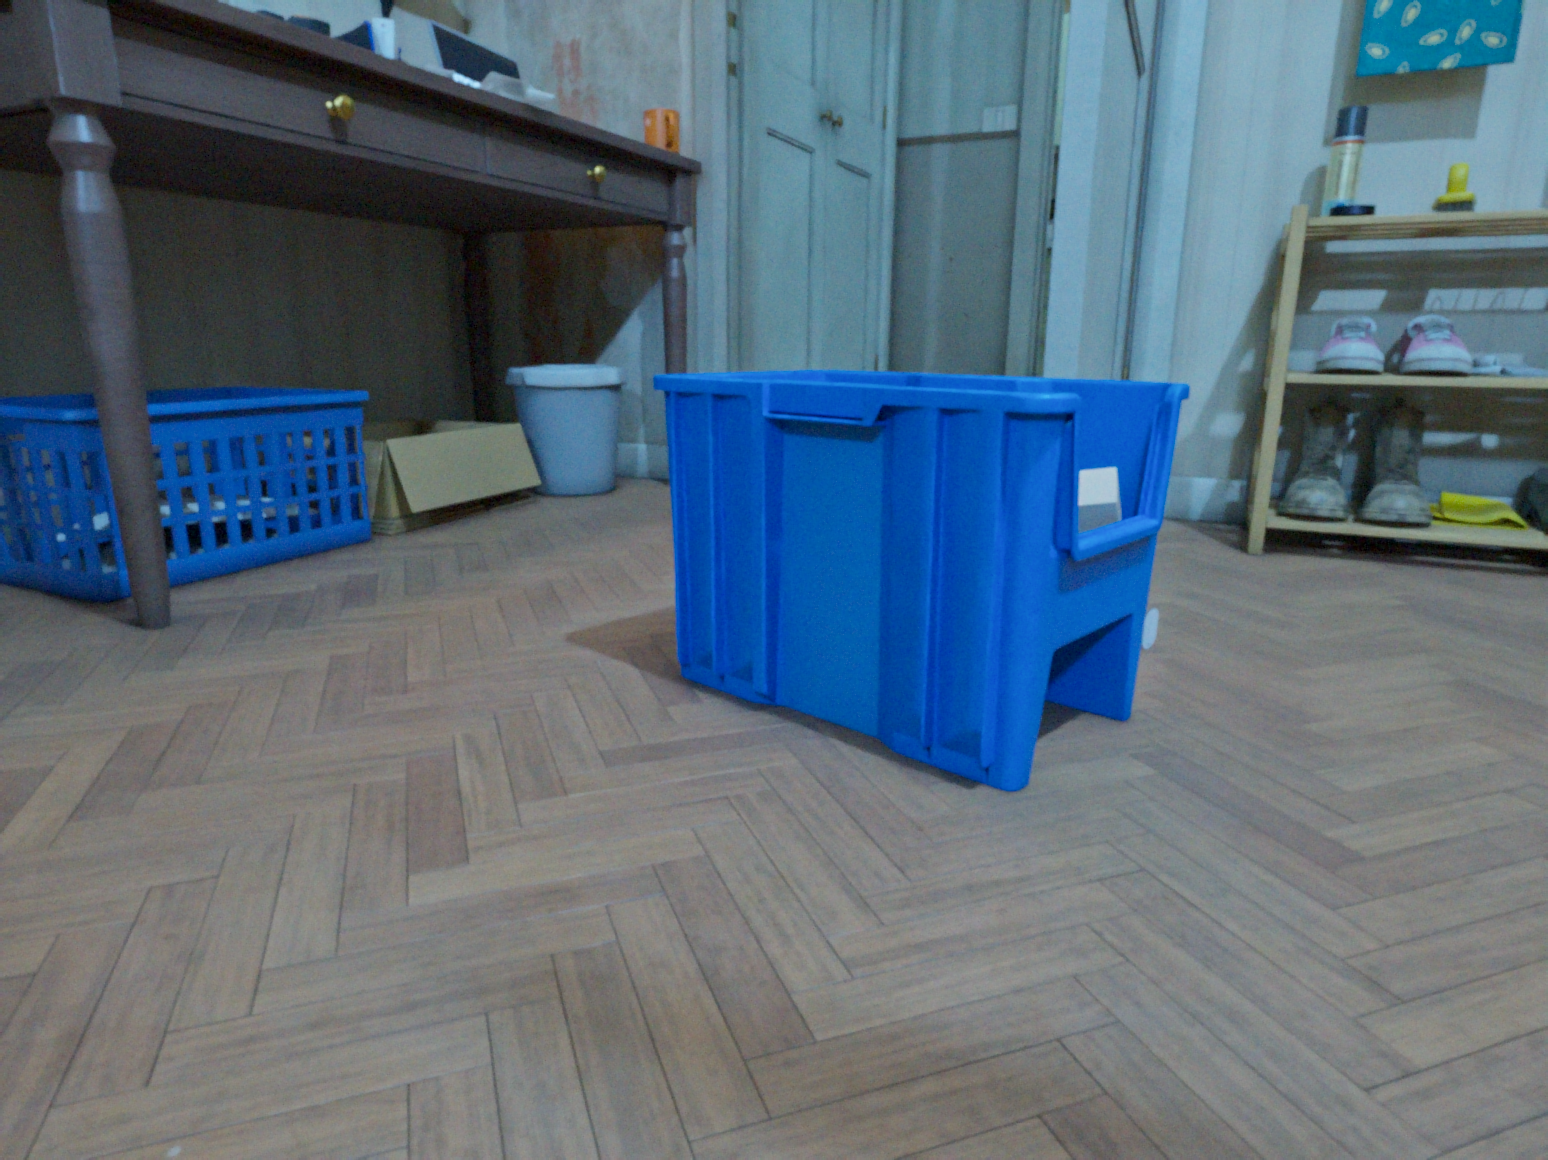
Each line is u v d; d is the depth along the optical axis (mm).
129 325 1116
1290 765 832
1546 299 1651
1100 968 563
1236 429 1896
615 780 797
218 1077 476
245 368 1992
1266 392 1662
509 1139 441
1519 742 883
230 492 1450
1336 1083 477
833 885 646
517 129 1690
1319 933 597
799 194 2848
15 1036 503
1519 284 1662
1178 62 1788
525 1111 457
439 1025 513
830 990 542
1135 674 919
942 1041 503
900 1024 516
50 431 1261
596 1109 458
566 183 1824
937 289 3601
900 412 775
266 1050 494
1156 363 1914
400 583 1422
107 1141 438
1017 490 718
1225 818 740
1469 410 1731
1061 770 820
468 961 565
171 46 1138
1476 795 779
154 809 744
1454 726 918
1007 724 766
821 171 2949
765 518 888
